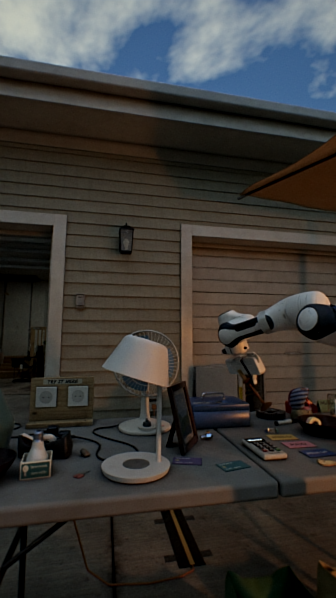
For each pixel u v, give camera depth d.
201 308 3.325
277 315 1.058
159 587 1.402
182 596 1.353
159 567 1.525
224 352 1.389
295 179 2.256
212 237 3.188
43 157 2.955
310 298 0.972
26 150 2.937
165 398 2.913
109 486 0.775
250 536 1.766
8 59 2.412
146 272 3.014
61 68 2.491
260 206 3.372
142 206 3.100
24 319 10.185
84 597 1.347
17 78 2.500
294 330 3.522
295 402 1.419
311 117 2.940
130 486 0.775
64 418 1.347
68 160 2.998
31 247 3.981
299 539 1.741
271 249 3.525
